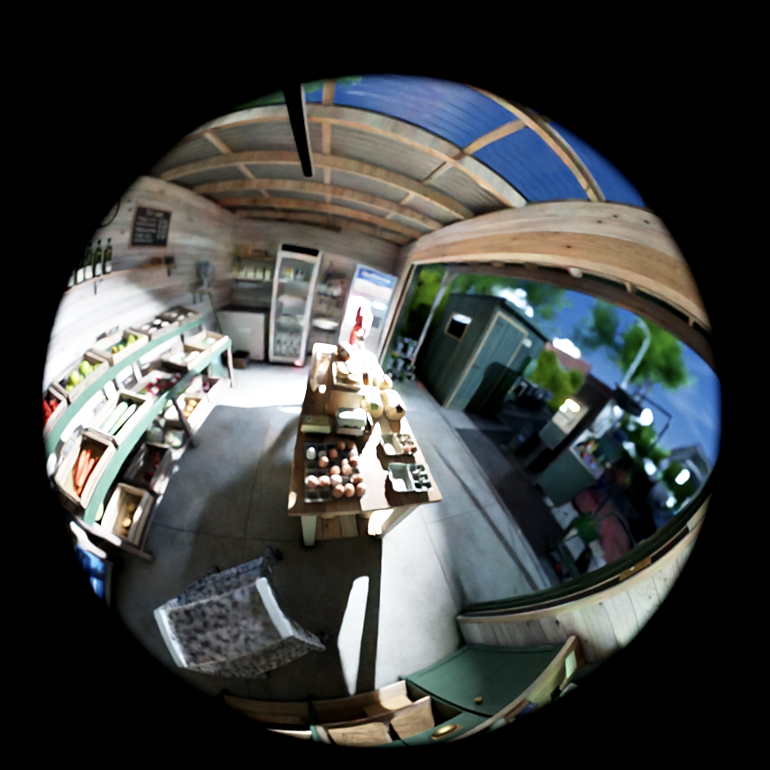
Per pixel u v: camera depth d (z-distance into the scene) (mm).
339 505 649
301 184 1003
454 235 1293
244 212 1537
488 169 520
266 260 2198
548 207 473
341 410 901
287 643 336
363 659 544
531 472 2645
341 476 737
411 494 789
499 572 1180
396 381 3758
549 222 509
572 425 1953
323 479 650
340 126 345
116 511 415
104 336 432
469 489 1962
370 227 2236
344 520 1141
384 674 474
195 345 1252
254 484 1265
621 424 8495
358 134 422
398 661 558
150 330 781
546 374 7027
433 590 1006
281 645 321
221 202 1049
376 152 613
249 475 1304
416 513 1544
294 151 524
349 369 1135
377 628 730
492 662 351
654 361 4542
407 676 436
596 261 368
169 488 881
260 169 702
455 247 1289
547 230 539
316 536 992
